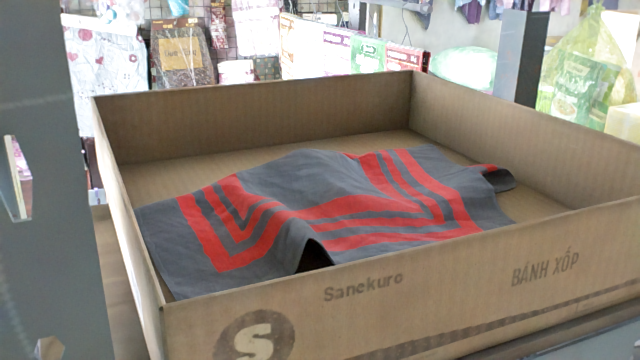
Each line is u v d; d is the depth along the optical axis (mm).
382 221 406
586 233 295
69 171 164
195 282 341
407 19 3622
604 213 295
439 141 600
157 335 222
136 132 522
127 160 528
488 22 3899
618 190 409
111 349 190
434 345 275
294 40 1188
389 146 587
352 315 245
